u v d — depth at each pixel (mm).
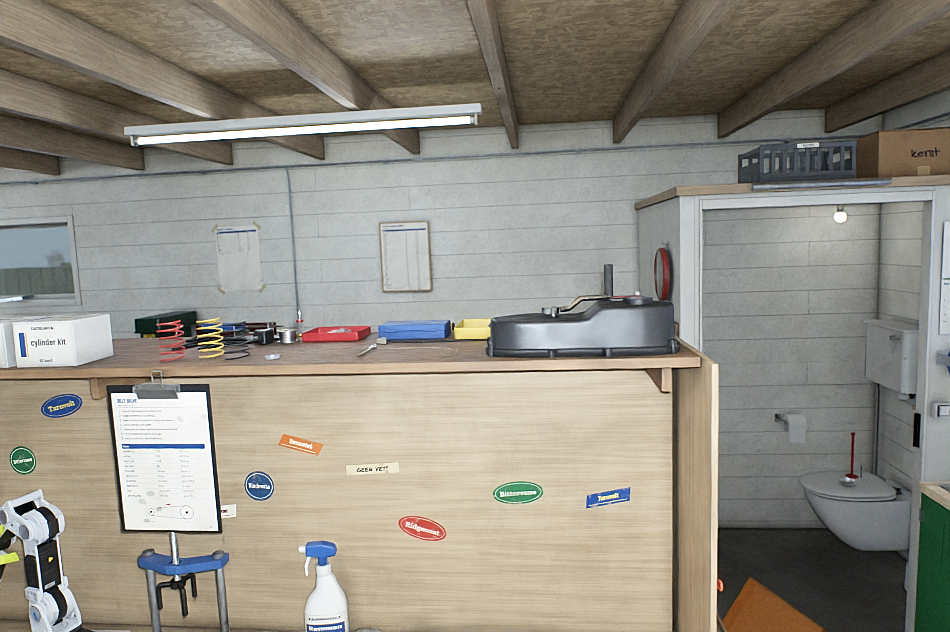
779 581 3315
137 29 1937
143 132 2693
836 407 3793
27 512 1406
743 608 2713
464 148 3847
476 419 1457
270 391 1501
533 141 3800
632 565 1458
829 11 2015
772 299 3761
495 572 1494
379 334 1561
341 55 2295
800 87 2504
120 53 2006
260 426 1514
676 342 1227
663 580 1455
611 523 1452
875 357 3452
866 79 2945
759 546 3700
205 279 4111
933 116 3115
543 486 1459
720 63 2592
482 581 1500
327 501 1518
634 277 3829
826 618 2974
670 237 2865
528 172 3824
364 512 1511
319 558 1455
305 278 4041
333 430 1496
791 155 2926
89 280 4196
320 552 1450
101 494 1579
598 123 3750
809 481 3485
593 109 3423
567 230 3839
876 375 3446
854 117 3275
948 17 2102
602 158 3770
